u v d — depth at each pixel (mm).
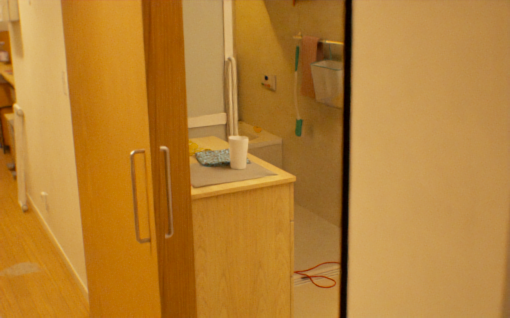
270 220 2530
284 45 4821
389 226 1127
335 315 3384
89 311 3472
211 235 2431
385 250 1146
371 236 1177
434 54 971
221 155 2799
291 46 4736
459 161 957
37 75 4015
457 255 988
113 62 2320
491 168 904
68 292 3682
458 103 942
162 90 2184
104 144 2597
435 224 1022
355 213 1212
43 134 4120
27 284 3785
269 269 2581
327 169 4548
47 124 3942
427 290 1061
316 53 4398
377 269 1175
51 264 4040
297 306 3483
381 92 1094
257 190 2473
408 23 1011
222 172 2595
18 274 3911
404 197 1080
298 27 4616
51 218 4307
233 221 2458
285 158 5051
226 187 2420
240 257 2509
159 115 2199
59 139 3668
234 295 2537
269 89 5119
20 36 4399
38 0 3654
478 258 950
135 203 2169
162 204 2154
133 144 2243
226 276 2501
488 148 904
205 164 2663
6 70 5779
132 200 2353
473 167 934
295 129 4725
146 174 2160
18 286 3762
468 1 897
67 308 3506
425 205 1037
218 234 2443
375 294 1192
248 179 2502
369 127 1137
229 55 3203
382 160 1118
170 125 2225
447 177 984
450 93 953
